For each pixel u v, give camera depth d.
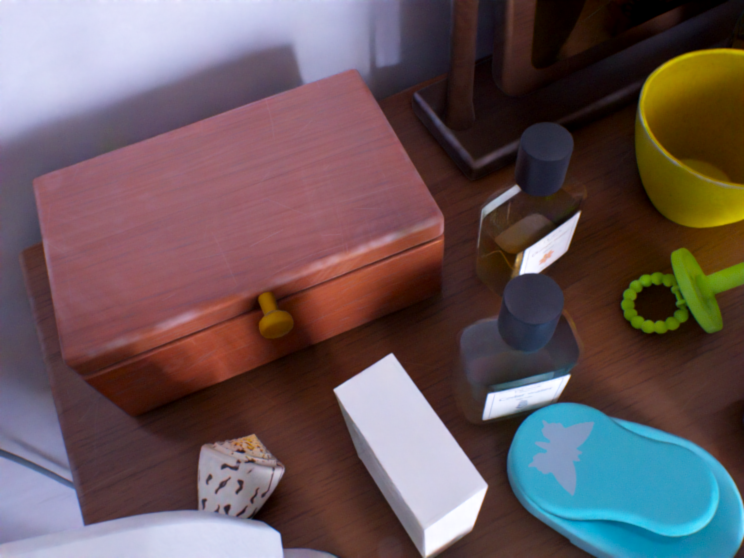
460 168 0.422
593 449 0.294
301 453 0.338
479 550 0.309
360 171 0.328
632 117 0.437
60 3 0.339
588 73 0.436
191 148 0.344
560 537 0.309
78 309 0.299
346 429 0.343
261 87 0.443
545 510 0.290
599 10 0.377
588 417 0.303
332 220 0.314
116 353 0.293
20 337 0.531
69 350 0.288
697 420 0.332
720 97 0.385
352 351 0.365
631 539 0.290
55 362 0.375
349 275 0.319
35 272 0.408
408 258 0.327
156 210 0.325
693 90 0.384
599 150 0.425
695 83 0.380
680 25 0.452
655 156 0.339
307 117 0.349
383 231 0.308
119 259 0.311
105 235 0.319
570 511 0.283
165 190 0.331
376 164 0.329
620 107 0.435
